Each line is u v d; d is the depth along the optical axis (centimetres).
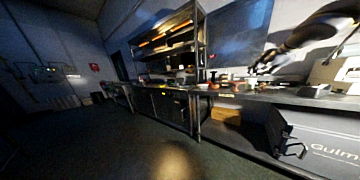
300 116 57.4
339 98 37.3
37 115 214.4
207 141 100.9
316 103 37.7
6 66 179.6
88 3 208.7
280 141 56.6
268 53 34.4
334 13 18.5
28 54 199.5
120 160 84.4
